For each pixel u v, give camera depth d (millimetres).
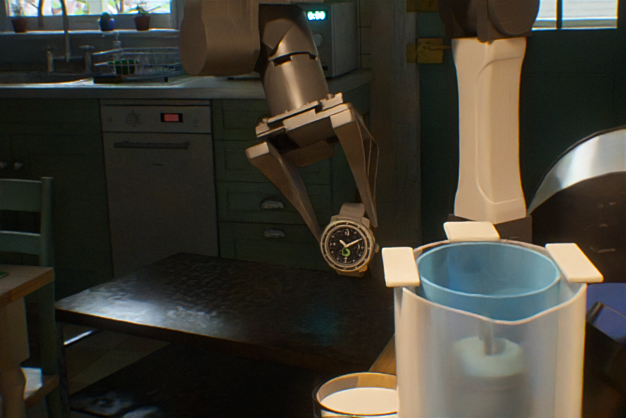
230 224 3799
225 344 2490
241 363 3089
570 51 3869
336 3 3755
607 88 3867
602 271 1228
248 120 3696
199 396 2858
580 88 3897
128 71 4015
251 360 3110
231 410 2759
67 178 3980
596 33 3827
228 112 3713
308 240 3717
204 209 3816
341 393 788
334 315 2630
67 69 4529
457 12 1078
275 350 2417
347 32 3892
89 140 3905
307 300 2757
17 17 4564
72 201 3996
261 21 922
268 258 3791
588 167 1307
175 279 2989
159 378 2995
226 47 892
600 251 1224
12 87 3924
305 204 936
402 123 4107
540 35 3890
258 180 3727
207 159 3768
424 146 4121
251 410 2754
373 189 950
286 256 3767
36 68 4576
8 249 2322
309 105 879
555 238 1237
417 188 4144
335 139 958
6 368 2006
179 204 3844
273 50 924
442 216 4161
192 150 3779
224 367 3062
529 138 3996
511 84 1084
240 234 3796
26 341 2028
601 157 1348
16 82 4408
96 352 3683
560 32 3866
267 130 892
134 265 3961
